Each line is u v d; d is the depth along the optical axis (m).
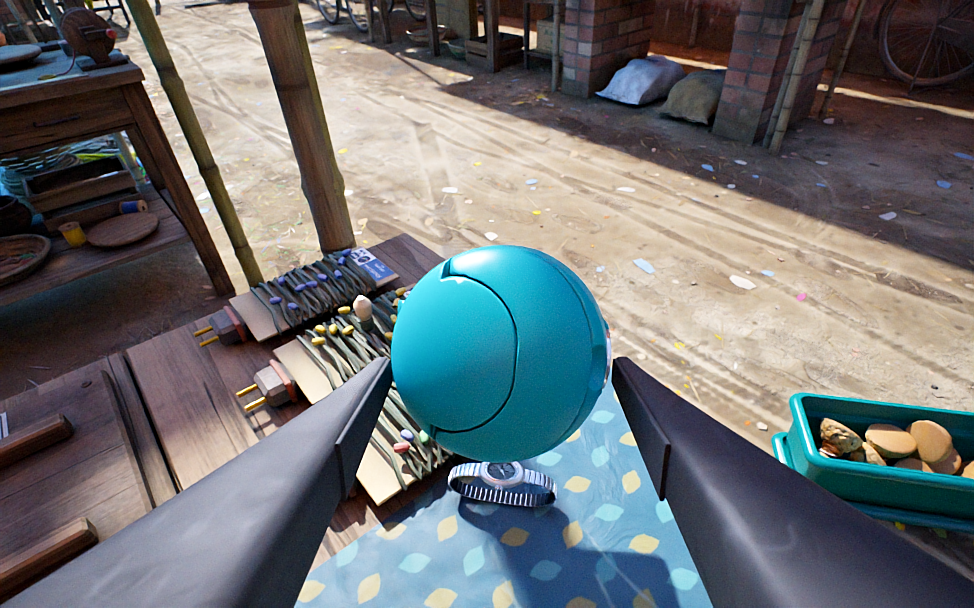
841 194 2.359
